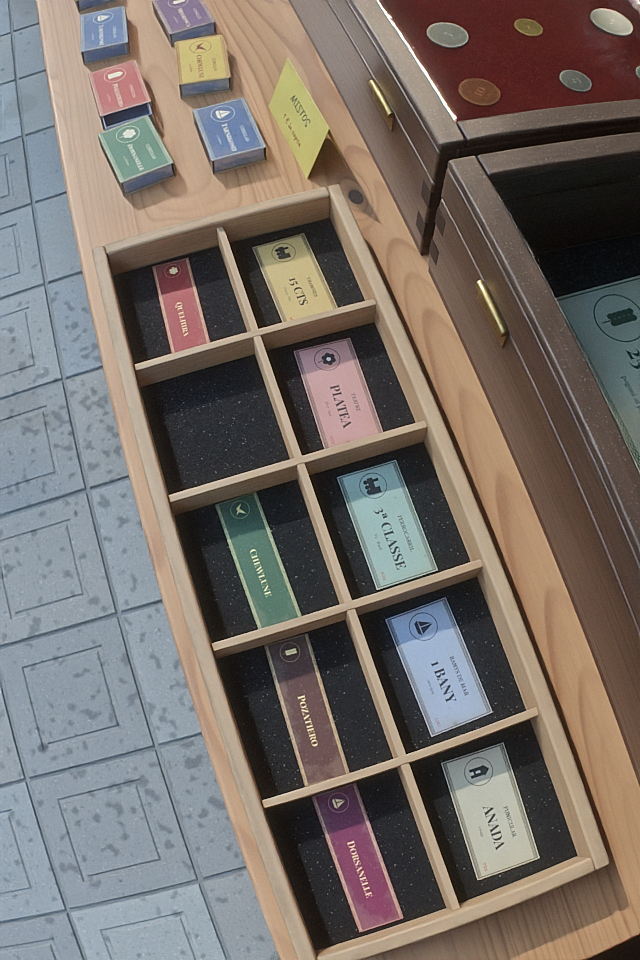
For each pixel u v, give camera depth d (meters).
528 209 0.464
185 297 0.495
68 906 1.083
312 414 0.470
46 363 1.390
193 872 1.109
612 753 0.412
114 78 0.556
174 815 1.139
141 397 0.453
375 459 0.462
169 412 0.469
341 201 0.497
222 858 1.118
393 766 0.386
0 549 1.274
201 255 0.507
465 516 0.429
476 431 0.475
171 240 0.490
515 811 0.396
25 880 1.090
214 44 0.570
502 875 0.384
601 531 0.379
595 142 0.431
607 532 0.373
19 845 1.111
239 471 0.457
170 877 1.105
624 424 0.471
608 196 0.473
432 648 0.425
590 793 0.405
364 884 0.382
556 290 0.503
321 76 0.576
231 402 0.472
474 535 0.425
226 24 0.599
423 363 0.490
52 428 1.347
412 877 0.384
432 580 0.419
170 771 1.162
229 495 0.447
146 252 0.492
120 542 1.282
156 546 0.447
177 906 1.089
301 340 0.485
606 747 0.413
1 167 1.553
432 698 0.416
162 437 0.463
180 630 0.431
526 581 0.445
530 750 0.408
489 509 0.459
